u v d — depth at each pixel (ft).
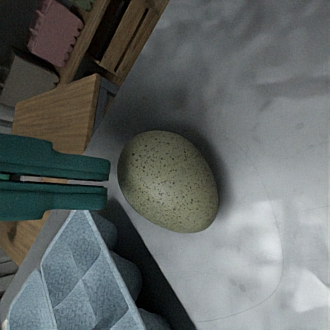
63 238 0.640
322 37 0.380
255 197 0.414
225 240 0.439
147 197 0.355
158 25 0.660
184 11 0.599
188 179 0.347
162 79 0.617
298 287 0.352
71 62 3.778
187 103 0.549
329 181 0.346
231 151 0.458
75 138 1.642
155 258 0.545
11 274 4.681
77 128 1.644
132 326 0.507
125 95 0.715
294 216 0.369
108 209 0.690
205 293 0.450
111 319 0.513
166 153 0.359
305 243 0.355
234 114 0.465
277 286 0.371
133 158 0.373
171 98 0.585
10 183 0.229
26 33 3.757
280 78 0.415
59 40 3.543
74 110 1.715
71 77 3.761
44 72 3.703
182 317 0.476
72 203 0.272
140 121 0.651
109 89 1.696
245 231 0.417
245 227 0.418
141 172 0.357
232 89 0.476
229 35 0.499
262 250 0.394
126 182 0.378
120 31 3.870
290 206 0.375
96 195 0.294
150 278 0.546
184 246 0.498
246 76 0.459
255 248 0.402
